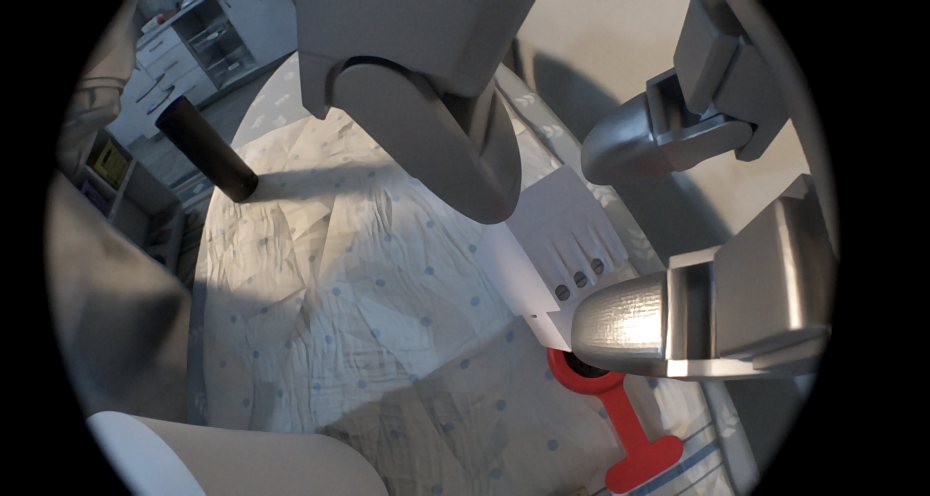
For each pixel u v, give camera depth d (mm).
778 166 188
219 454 89
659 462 137
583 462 156
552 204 127
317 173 319
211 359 239
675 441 140
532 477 158
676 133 76
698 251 62
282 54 2537
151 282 256
